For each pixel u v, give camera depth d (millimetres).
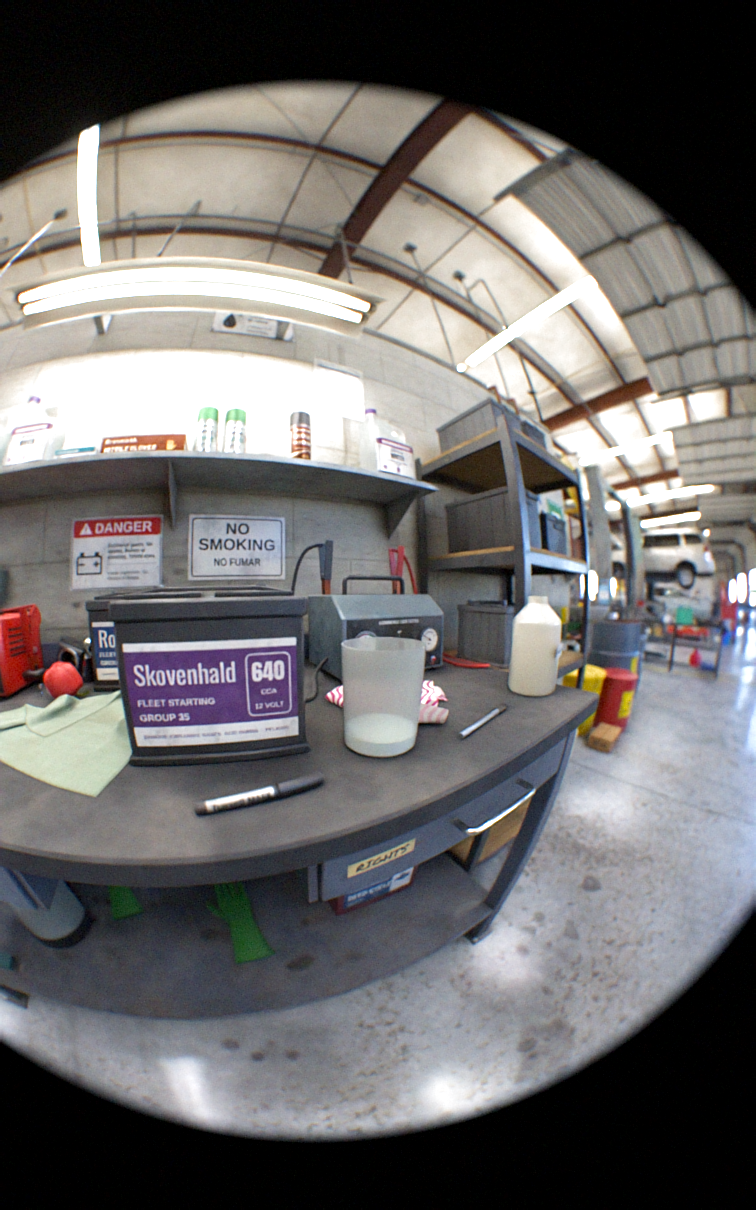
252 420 872
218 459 654
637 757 1090
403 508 970
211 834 204
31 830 140
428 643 719
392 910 561
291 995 291
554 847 762
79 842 153
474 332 2550
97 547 733
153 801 236
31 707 376
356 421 1004
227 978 324
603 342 1723
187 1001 226
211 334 781
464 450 837
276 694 347
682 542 4295
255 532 901
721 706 967
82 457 523
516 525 694
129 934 383
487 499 868
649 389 1743
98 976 204
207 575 858
